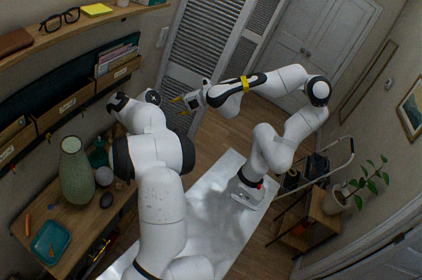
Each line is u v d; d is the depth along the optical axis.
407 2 1.806
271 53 3.106
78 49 0.659
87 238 0.767
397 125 1.452
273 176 2.508
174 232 0.497
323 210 1.556
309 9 2.544
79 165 0.674
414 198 0.924
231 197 1.222
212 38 1.241
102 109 1.022
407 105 1.381
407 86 1.478
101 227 0.822
